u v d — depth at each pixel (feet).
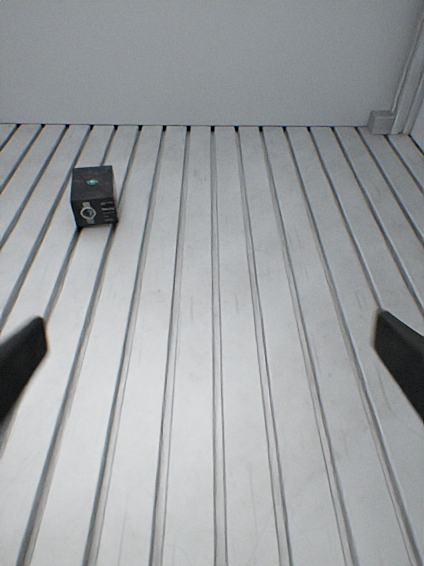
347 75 2.710
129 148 2.674
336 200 2.334
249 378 1.466
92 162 2.540
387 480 1.265
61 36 2.543
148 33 2.535
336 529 1.134
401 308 1.713
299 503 1.179
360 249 1.980
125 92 2.769
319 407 1.434
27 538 1.128
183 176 2.513
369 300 1.743
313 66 2.671
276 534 1.124
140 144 2.715
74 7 2.442
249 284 1.802
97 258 1.912
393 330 0.388
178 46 2.584
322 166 2.617
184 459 1.262
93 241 1.999
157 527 1.167
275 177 2.441
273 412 1.379
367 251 1.970
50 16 2.472
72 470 1.236
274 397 1.415
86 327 1.662
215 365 1.550
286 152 2.661
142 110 2.851
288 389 1.437
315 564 1.077
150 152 2.640
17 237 2.014
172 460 1.260
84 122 2.905
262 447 1.291
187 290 1.772
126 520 1.143
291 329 1.627
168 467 1.247
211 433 1.321
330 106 2.845
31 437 1.307
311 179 2.429
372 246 1.997
